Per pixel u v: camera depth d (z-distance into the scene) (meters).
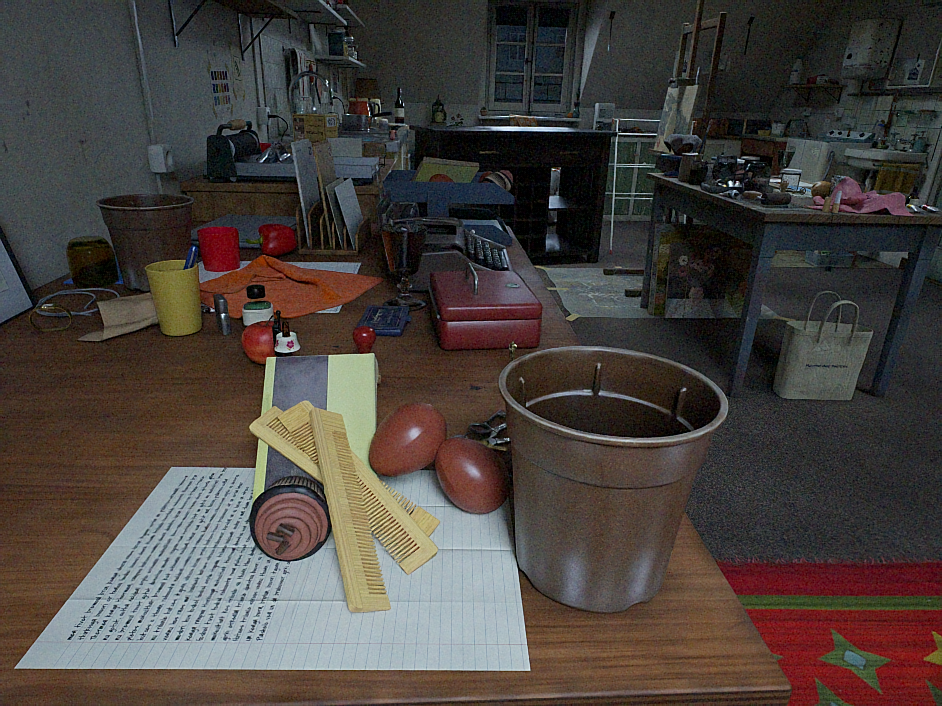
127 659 0.408
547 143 4.112
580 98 6.269
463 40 5.631
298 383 0.610
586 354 0.523
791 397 2.515
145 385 0.789
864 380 2.709
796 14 5.484
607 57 5.833
